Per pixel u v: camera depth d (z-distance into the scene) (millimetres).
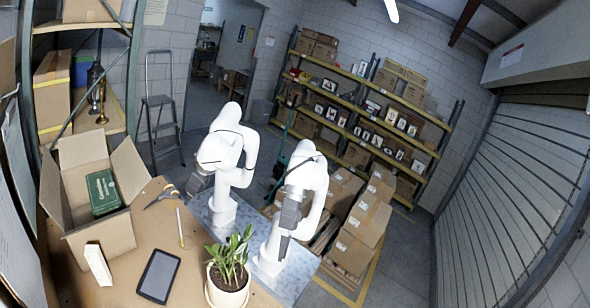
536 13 875
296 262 982
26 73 242
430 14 2560
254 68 3862
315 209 824
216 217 977
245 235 516
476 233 1679
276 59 4287
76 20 426
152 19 1850
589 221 333
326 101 4159
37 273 159
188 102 4150
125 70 1847
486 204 1722
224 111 716
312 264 1002
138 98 2167
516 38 1267
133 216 652
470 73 2858
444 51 3029
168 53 2279
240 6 5064
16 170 167
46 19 485
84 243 367
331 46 3634
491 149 2091
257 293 636
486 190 1840
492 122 2311
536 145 1102
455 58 2951
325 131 4586
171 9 1999
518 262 859
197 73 5618
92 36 1288
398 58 3506
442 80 3172
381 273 2084
